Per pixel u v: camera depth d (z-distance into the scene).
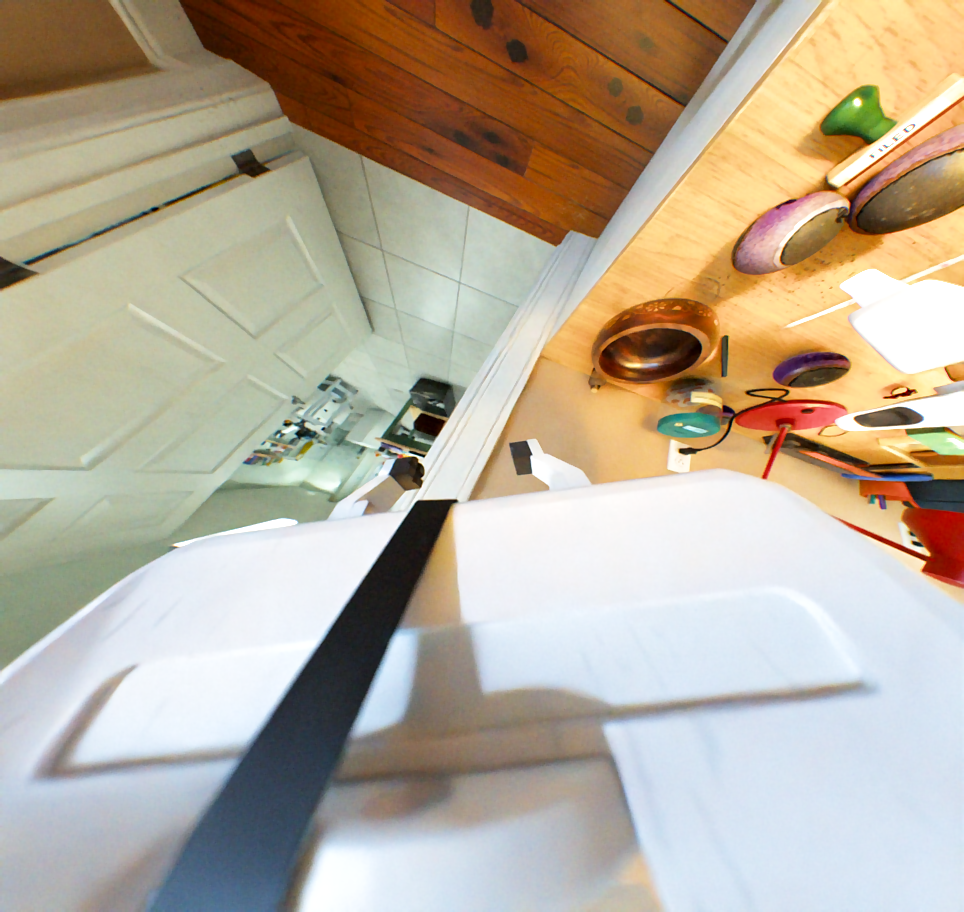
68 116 0.482
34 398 0.577
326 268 1.121
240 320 0.909
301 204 0.877
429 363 2.042
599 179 0.685
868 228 0.218
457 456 0.451
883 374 0.401
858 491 0.759
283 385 1.270
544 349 0.575
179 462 0.986
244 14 0.578
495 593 0.051
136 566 1.349
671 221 0.287
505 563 0.056
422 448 2.733
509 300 1.180
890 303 0.162
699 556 0.052
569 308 0.542
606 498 0.069
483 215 0.853
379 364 2.345
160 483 0.959
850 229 0.230
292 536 0.073
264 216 0.795
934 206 0.190
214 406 0.999
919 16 0.156
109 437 0.743
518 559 0.057
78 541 0.813
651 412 0.642
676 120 0.557
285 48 0.611
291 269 0.976
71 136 0.478
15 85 0.488
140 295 0.640
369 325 1.698
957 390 0.184
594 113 0.578
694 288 0.352
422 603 0.051
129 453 0.810
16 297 0.489
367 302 1.489
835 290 0.308
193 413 0.929
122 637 0.054
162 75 0.574
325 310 1.265
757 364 0.450
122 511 0.890
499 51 0.533
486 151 0.693
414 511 0.074
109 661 0.050
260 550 0.070
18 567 0.712
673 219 0.285
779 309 0.348
